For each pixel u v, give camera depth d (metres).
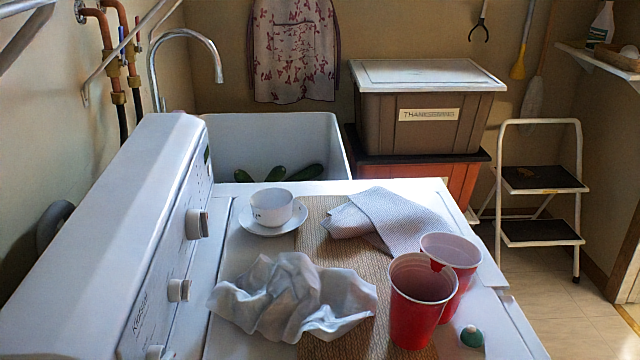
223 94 2.212
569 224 2.225
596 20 1.981
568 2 2.121
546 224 2.217
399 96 1.826
